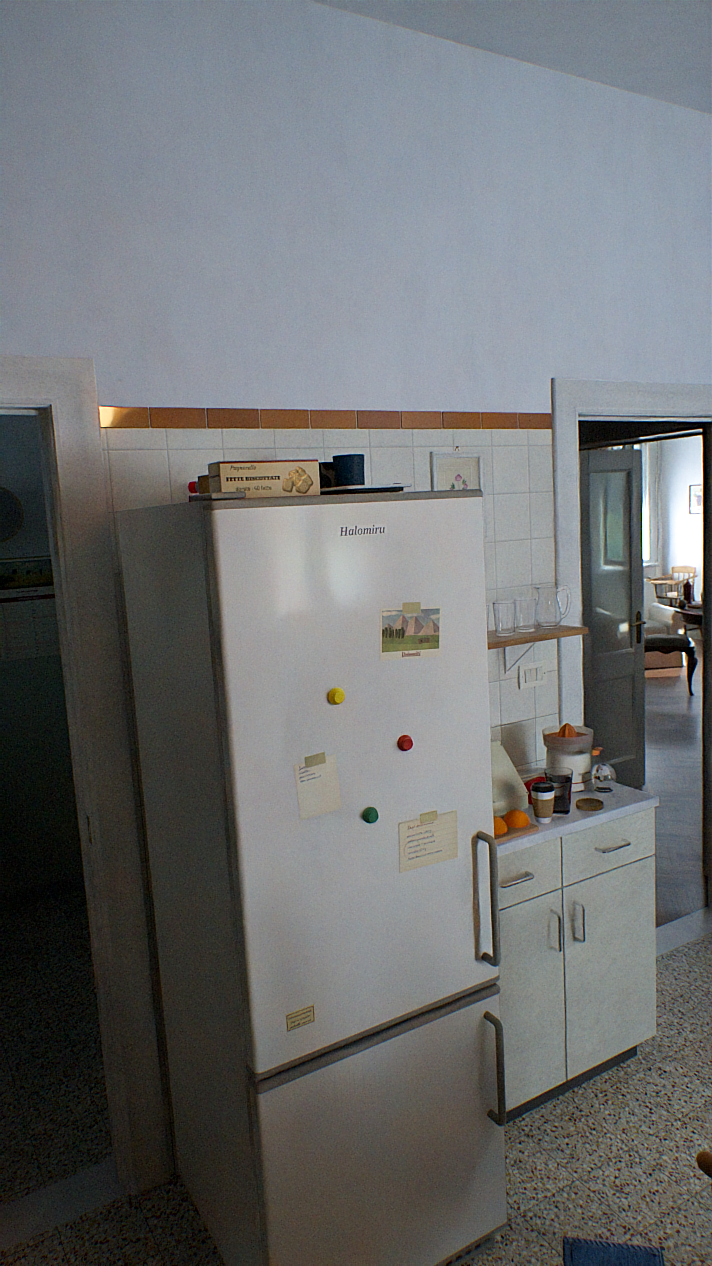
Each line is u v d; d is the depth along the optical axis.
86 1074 2.759
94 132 1.974
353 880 1.670
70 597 2.036
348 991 1.687
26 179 1.910
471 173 2.516
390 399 2.444
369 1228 1.768
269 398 2.254
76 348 1.996
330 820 1.630
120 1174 2.284
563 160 2.688
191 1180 2.099
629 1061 2.671
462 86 2.473
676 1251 1.988
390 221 2.392
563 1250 2.002
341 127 2.290
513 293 2.635
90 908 2.182
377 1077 1.743
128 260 2.038
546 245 2.684
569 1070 2.445
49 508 2.040
